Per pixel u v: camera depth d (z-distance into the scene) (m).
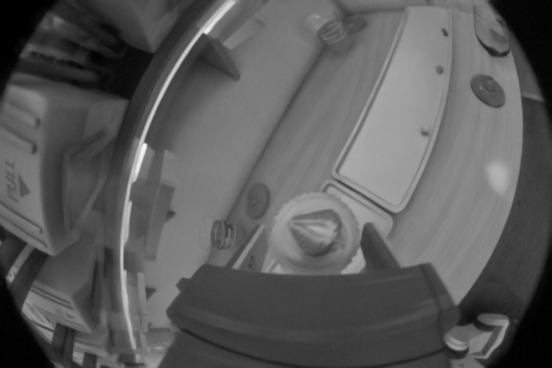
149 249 0.080
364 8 0.307
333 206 0.108
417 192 0.192
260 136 0.470
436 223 0.160
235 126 0.419
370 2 0.268
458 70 0.137
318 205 0.110
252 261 0.092
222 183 0.474
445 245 0.141
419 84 0.201
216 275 0.056
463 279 0.103
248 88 0.387
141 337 0.139
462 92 0.138
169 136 0.342
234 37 0.080
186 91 0.316
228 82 0.355
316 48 0.414
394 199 0.213
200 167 0.419
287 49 0.378
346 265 0.107
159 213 0.076
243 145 0.456
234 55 0.327
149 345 0.443
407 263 0.175
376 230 0.092
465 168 0.138
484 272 0.334
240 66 0.348
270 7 0.054
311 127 0.381
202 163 0.417
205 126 0.379
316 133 0.365
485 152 0.111
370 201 0.245
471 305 0.269
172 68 0.135
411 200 0.196
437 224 0.158
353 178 0.273
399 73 0.234
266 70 0.384
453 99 0.154
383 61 0.267
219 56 0.245
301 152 0.383
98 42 0.057
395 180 0.218
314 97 0.399
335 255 0.096
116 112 0.095
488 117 0.102
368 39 0.304
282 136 0.448
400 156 0.219
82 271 0.075
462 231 0.126
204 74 0.318
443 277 0.128
